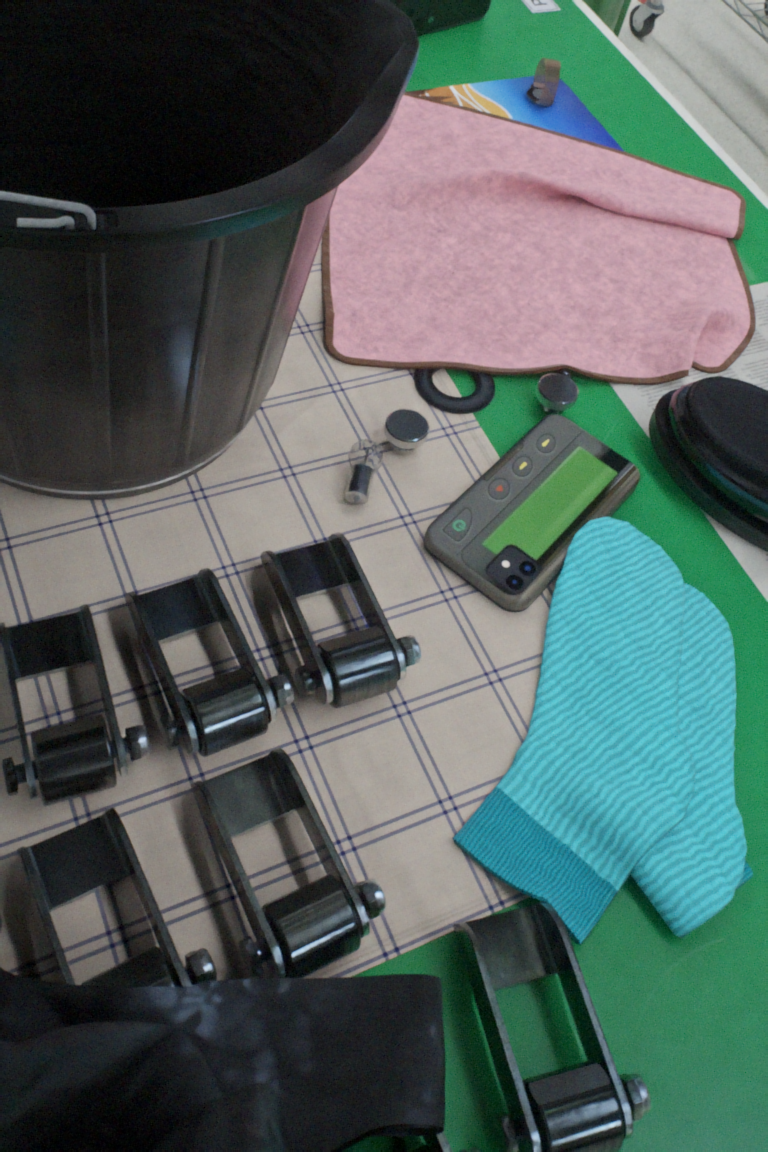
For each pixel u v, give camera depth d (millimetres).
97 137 805
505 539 746
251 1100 455
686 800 649
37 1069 423
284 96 738
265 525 737
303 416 802
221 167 802
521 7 1225
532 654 707
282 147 755
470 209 978
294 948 541
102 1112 475
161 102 788
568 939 570
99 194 833
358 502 756
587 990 555
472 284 919
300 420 799
